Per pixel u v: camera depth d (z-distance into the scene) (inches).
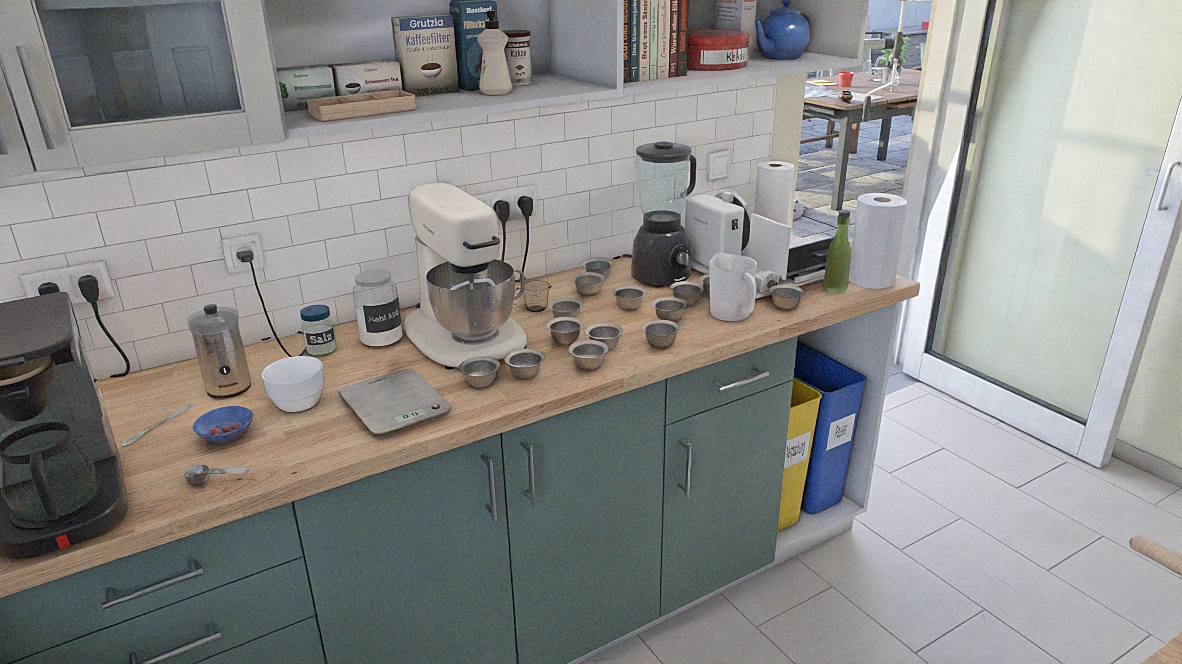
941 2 125.83
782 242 85.84
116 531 54.12
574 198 91.52
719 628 92.84
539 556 75.98
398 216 81.51
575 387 70.19
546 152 87.57
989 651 89.38
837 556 103.15
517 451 70.01
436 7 76.01
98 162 55.14
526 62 76.95
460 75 75.20
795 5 94.81
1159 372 113.55
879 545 104.87
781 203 100.01
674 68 80.04
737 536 90.99
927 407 134.78
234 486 58.32
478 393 69.54
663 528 83.84
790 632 92.13
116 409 68.19
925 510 110.98
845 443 100.28
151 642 58.75
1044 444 124.66
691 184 89.83
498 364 70.77
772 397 85.33
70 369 55.08
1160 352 112.81
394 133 78.27
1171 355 111.70
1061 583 98.37
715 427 82.34
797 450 95.48
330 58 72.81
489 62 71.97
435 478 66.53
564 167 89.40
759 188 100.38
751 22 88.91
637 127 92.46
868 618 93.83
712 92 96.16
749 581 99.42
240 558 59.99
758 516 91.69
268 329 78.82
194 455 61.91
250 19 56.73
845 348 100.21
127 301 71.44
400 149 79.14
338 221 78.54
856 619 93.72
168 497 57.31
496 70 72.14
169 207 70.46
